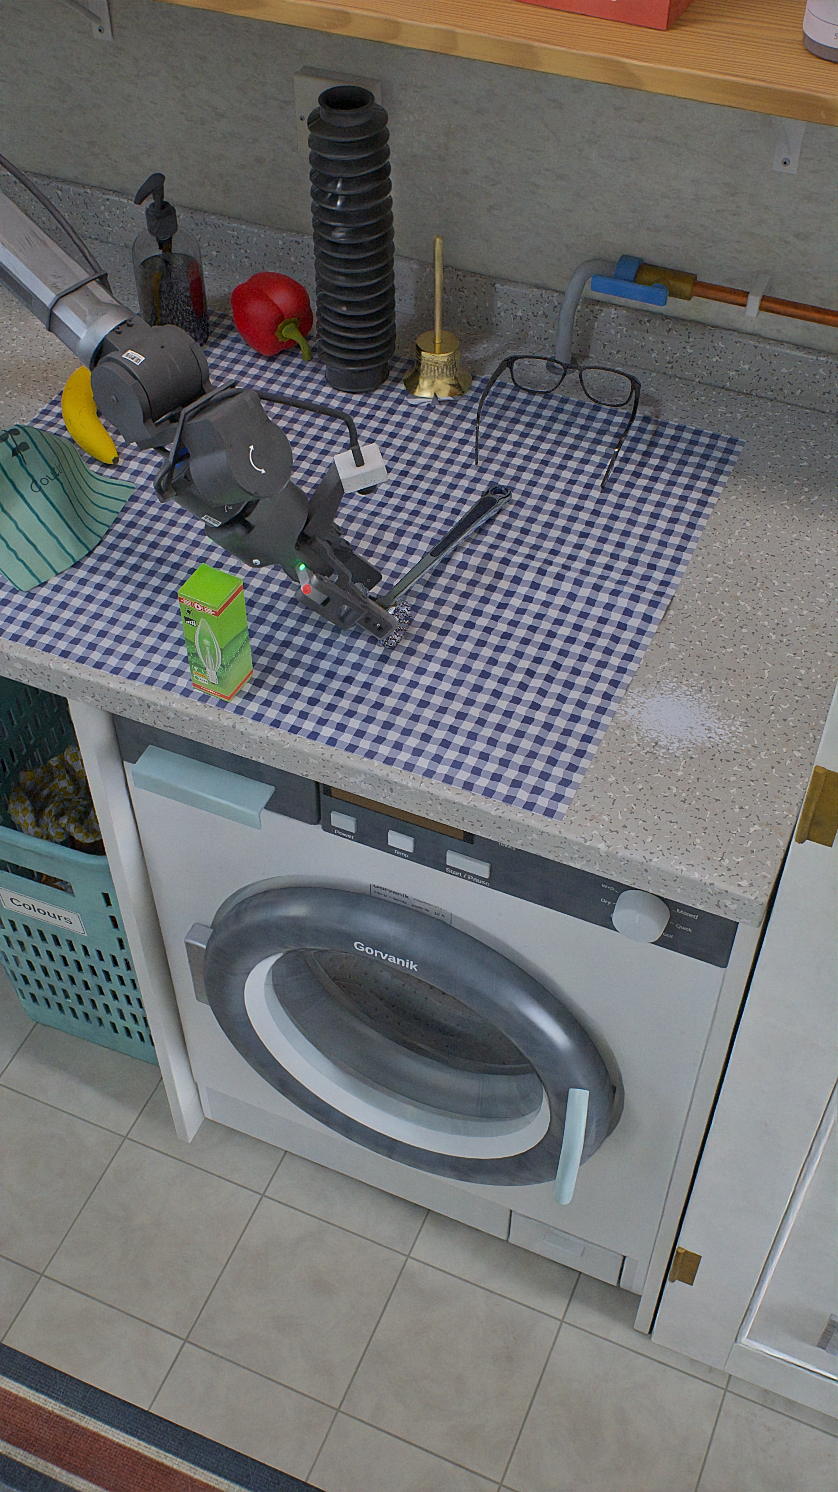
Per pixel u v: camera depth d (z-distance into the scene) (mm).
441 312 1515
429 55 1463
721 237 1471
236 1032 1679
